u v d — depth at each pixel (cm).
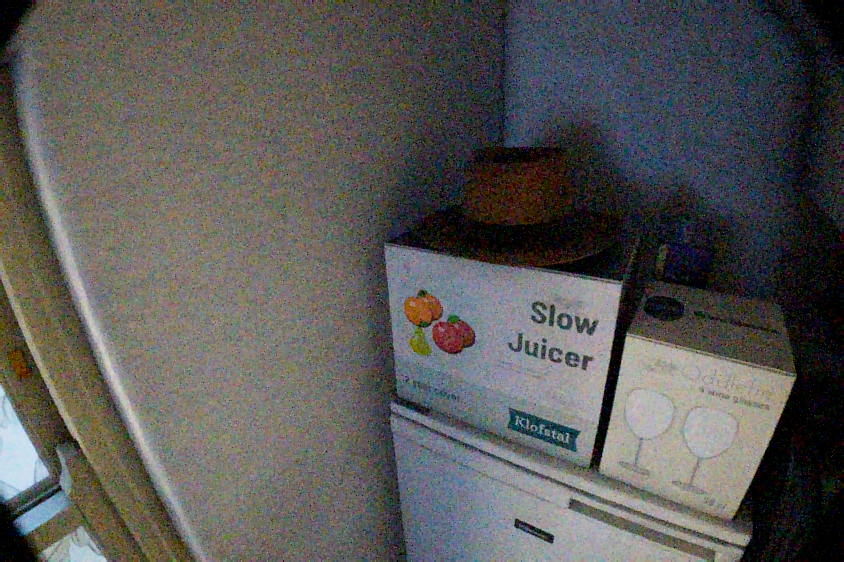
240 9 43.0
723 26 73.5
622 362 47.4
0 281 39.4
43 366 39.3
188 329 45.3
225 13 41.7
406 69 69.4
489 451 62.0
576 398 52.9
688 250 57.2
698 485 46.5
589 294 47.1
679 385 44.2
